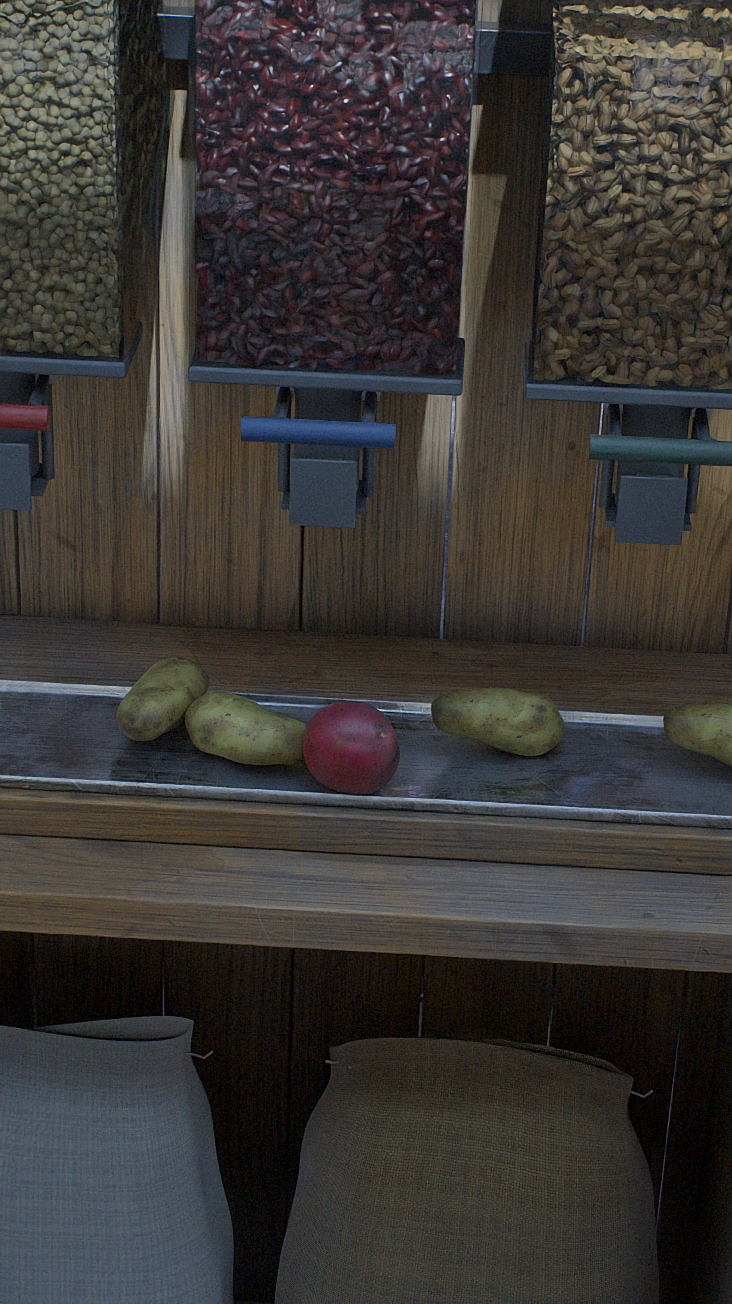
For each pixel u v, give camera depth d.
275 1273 2.449
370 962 2.264
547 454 2.014
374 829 1.765
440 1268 2.031
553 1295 2.028
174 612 2.101
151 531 2.065
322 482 1.697
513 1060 2.028
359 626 2.098
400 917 1.711
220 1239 2.132
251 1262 2.444
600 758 1.843
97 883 1.731
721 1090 2.232
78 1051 2.051
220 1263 2.108
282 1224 2.418
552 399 1.647
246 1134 2.367
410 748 1.846
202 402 2.008
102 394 2.008
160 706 1.801
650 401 1.643
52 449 1.732
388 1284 2.042
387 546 2.061
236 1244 2.433
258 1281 2.455
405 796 1.782
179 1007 2.299
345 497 1.702
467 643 2.090
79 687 1.902
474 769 1.821
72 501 2.056
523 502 2.036
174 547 2.072
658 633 2.087
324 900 1.722
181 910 1.717
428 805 1.765
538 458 2.016
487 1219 2.019
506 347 1.972
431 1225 2.025
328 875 1.751
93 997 2.298
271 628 2.104
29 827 1.779
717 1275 2.190
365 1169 2.032
